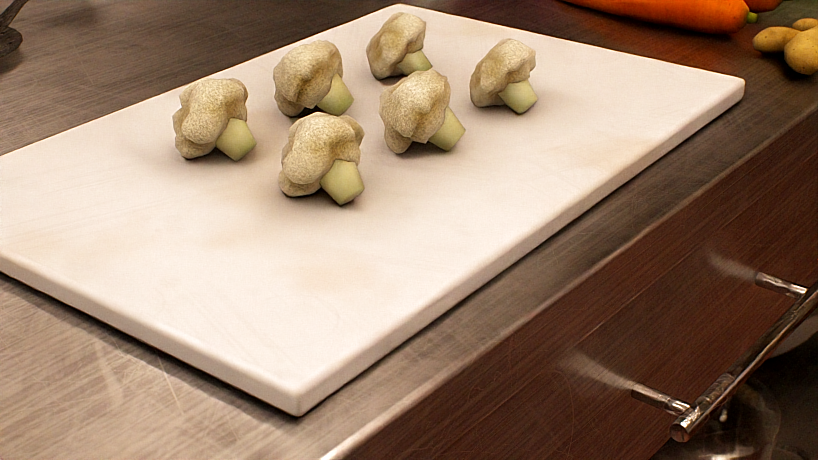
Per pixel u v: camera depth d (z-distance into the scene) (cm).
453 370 47.7
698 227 63.6
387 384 46.7
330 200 58.1
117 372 47.5
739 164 65.7
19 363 48.2
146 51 82.9
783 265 79.8
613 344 61.3
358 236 54.7
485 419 52.6
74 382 46.9
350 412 45.0
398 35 70.2
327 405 45.4
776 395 160.4
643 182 63.2
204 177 60.6
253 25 88.0
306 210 57.1
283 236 54.7
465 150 63.4
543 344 53.1
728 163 65.3
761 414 131.8
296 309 48.9
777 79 77.0
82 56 82.0
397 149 61.9
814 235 83.3
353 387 46.5
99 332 50.2
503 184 59.6
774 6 87.9
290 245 53.9
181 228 55.5
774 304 80.8
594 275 55.2
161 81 77.5
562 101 69.7
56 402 45.7
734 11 83.3
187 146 60.8
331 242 54.2
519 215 56.5
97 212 57.1
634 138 64.7
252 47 83.5
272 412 45.1
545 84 72.3
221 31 86.8
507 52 65.4
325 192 58.9
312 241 54.3
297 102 65.9
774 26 87.0
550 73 74.0
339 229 55.3
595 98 70.1
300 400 44.2
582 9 91.1
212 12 91.0
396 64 71.9
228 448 43.1
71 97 75.0
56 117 72.0
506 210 57.0
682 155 66.3
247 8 91.9
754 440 128.2
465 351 48.7
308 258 52.8
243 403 45.6
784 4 91.9
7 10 85.2
